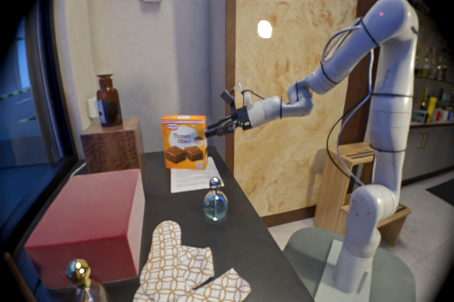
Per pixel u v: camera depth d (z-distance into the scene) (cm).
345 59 49.6
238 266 41.5
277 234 129.0
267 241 47.6
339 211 113.3
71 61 75.0
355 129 126.9
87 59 93.2
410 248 113.2
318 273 68.8
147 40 107.7
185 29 111.2
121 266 36.5
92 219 37.7
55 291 33.8
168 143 76.9
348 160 103.3
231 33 88.3
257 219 54.4
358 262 55.7
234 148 107.8
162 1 103.1
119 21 100.7
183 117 75.7
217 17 97.1
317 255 75.9
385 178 52.1
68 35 71.9
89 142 59.6
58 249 31.9
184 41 113.2
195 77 121.5
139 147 68.3
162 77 116.4
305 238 83.9
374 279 65.0
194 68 119.6
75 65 78.9
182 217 55.0
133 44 106.4
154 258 42.2
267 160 116.1
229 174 76.6
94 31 98.7
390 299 57.7
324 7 95.4
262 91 101.5
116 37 102.9
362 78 115.6
